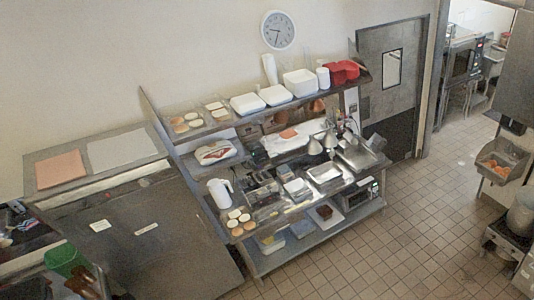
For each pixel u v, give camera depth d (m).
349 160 3.333
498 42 6.287
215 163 2.666
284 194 3.046
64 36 1.859
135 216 2.137
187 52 2.292
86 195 1.894
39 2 1.728
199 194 2.990
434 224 4.033
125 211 2.077
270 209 2.874
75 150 2.041
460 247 3.786
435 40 3.731
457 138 5.432
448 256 3.689
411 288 3.382
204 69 2.424
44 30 1.797
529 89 1.894
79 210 1.915
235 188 3.086
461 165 4.906
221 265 2.890
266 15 2.452
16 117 1.922
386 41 3.433
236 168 3.086
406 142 4.715
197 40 2.290
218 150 2.639
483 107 6.226
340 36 2.997
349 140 3.298
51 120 2.031
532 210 2.898
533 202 2.957
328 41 2.947
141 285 2.471
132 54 2.102
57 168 1.922
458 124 5.754
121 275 2.315
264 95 2.558
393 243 3.801
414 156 4.963
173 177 2.153
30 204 1.741
